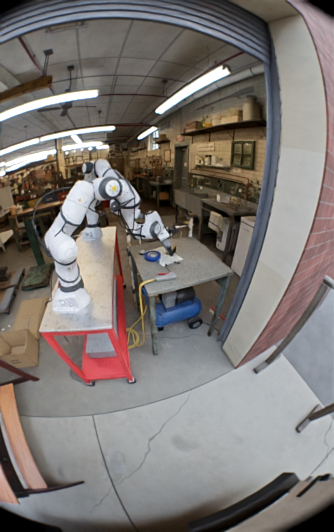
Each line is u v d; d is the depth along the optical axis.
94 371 1.041
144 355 1.404
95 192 0.689
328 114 0.275
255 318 0.988
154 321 1.137
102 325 0.719
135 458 0.622
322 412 0.537
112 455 0.621
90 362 1.101
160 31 0.718
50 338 0.694
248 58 1.032
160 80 2.180
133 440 0.750
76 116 3.772
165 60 1.438
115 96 2.843
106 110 3.800
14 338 1.213
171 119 4.299
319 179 0.453
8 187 3.155
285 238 0.705
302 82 0.279
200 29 0.228
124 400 1.031
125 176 10.342
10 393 0.761
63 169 5.233
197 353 1.418
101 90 2.372
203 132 3.033
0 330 1.369
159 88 2.576
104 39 0.755
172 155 4.880
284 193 0.648
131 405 0.999
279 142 0.571
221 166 2.765
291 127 0.471
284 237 0.709
